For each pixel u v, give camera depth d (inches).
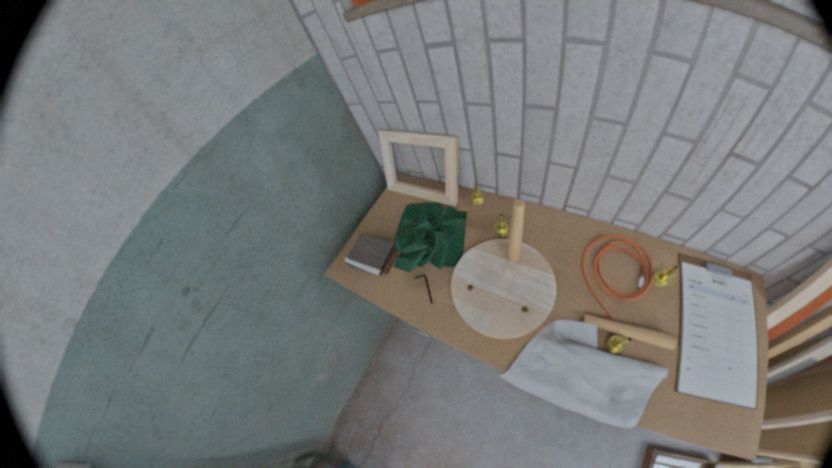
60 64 4.83
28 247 5.58
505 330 18.41
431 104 20.67
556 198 22.88
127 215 11.50
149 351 14.07
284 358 28.62
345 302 36.90
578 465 30.08
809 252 8.91
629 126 13.43
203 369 18.94
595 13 9.25
